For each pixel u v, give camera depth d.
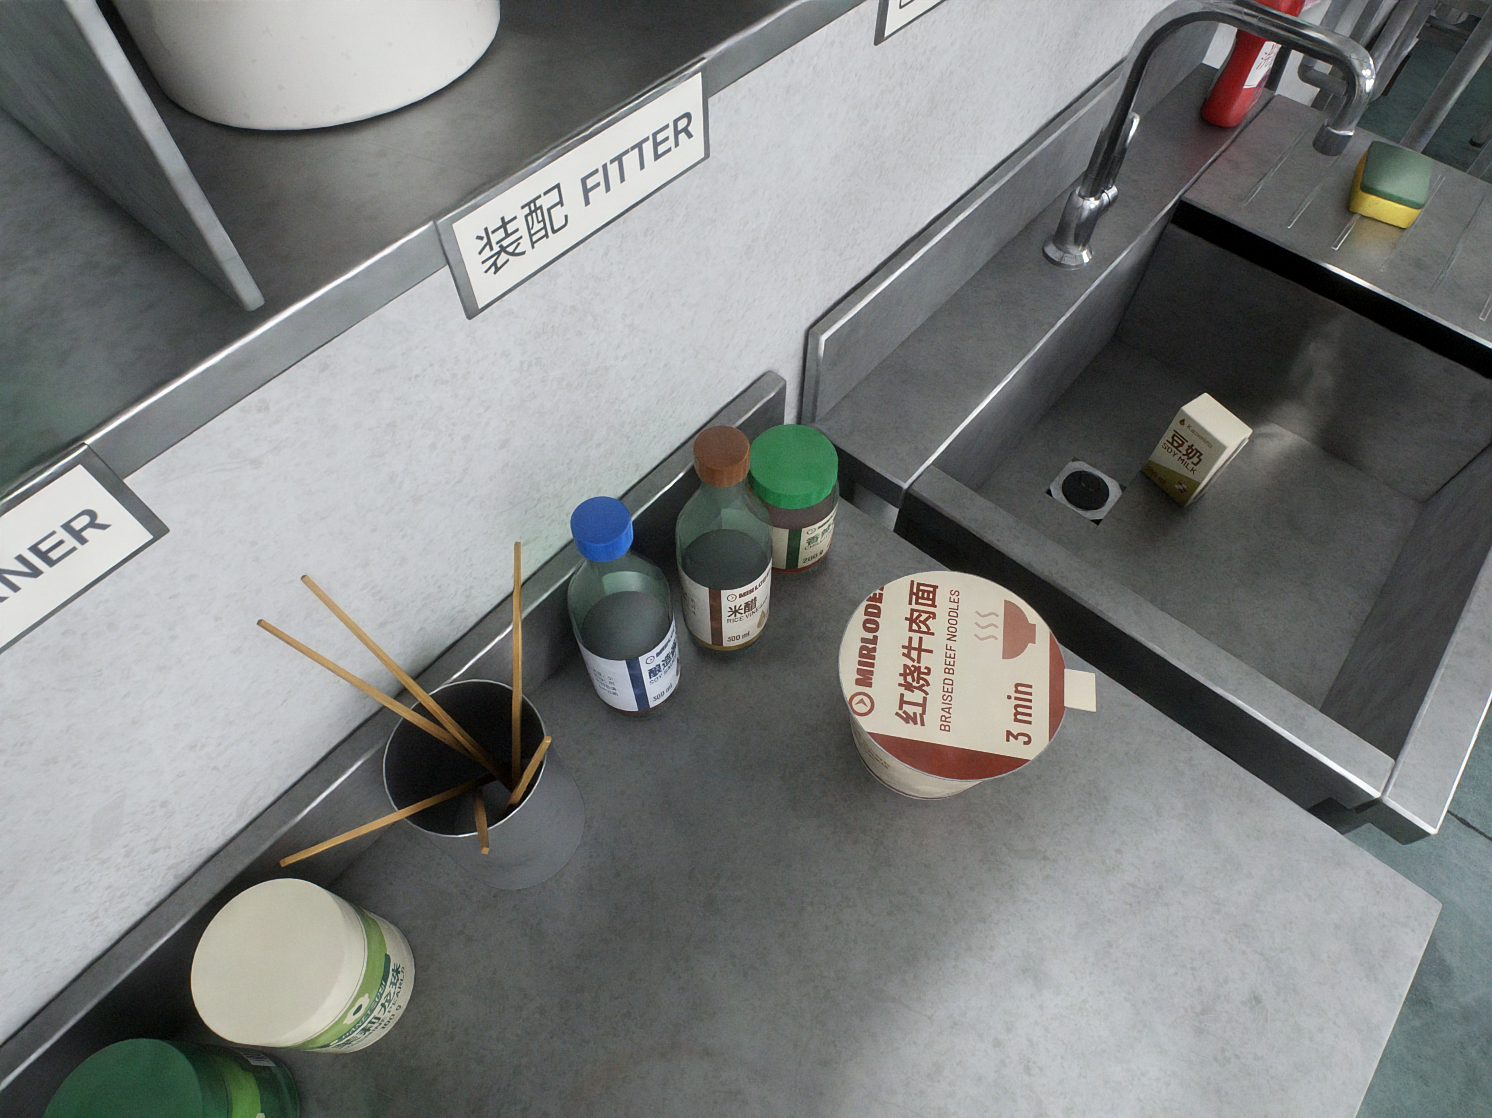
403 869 0.540
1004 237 0.835
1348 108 0.603
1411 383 0.866
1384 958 0.515
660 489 0.584
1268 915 0.528
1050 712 0.492
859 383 0.756
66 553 0.147
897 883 0.538
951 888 0.537
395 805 0.432
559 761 0.483
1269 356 0.951
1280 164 0.934
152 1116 0.379
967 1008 0.501
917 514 0.712
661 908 0.529
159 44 0.172
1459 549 0.740
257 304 0.156
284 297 0.158
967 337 0.787
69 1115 0.378
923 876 0.540
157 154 0.129
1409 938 0.521
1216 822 0.559
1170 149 0.945
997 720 0.489
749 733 0.589
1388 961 0.514
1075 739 0.588
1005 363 0.770
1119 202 0.893
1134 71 0.686
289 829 0.466
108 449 0.145
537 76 0.197
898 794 0.568
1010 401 0.820
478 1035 0.492
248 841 0.459
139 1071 0.388
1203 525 0.923
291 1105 0.460
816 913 0.529
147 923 0.437
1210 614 0.867
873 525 0.678
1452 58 2.676
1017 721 0.489
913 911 0.529
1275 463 0.969
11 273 0.162
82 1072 0.387
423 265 0.175
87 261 0.164
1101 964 0.514
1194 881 0.539
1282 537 0.916
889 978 0.510
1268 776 0.667
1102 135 0.739
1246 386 0.994
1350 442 0.952
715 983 0.508
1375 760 0.581
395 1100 0.474
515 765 0.485
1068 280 0.829
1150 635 0.630
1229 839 0.553
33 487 0.137
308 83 0.176
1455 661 0.620
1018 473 0.957
